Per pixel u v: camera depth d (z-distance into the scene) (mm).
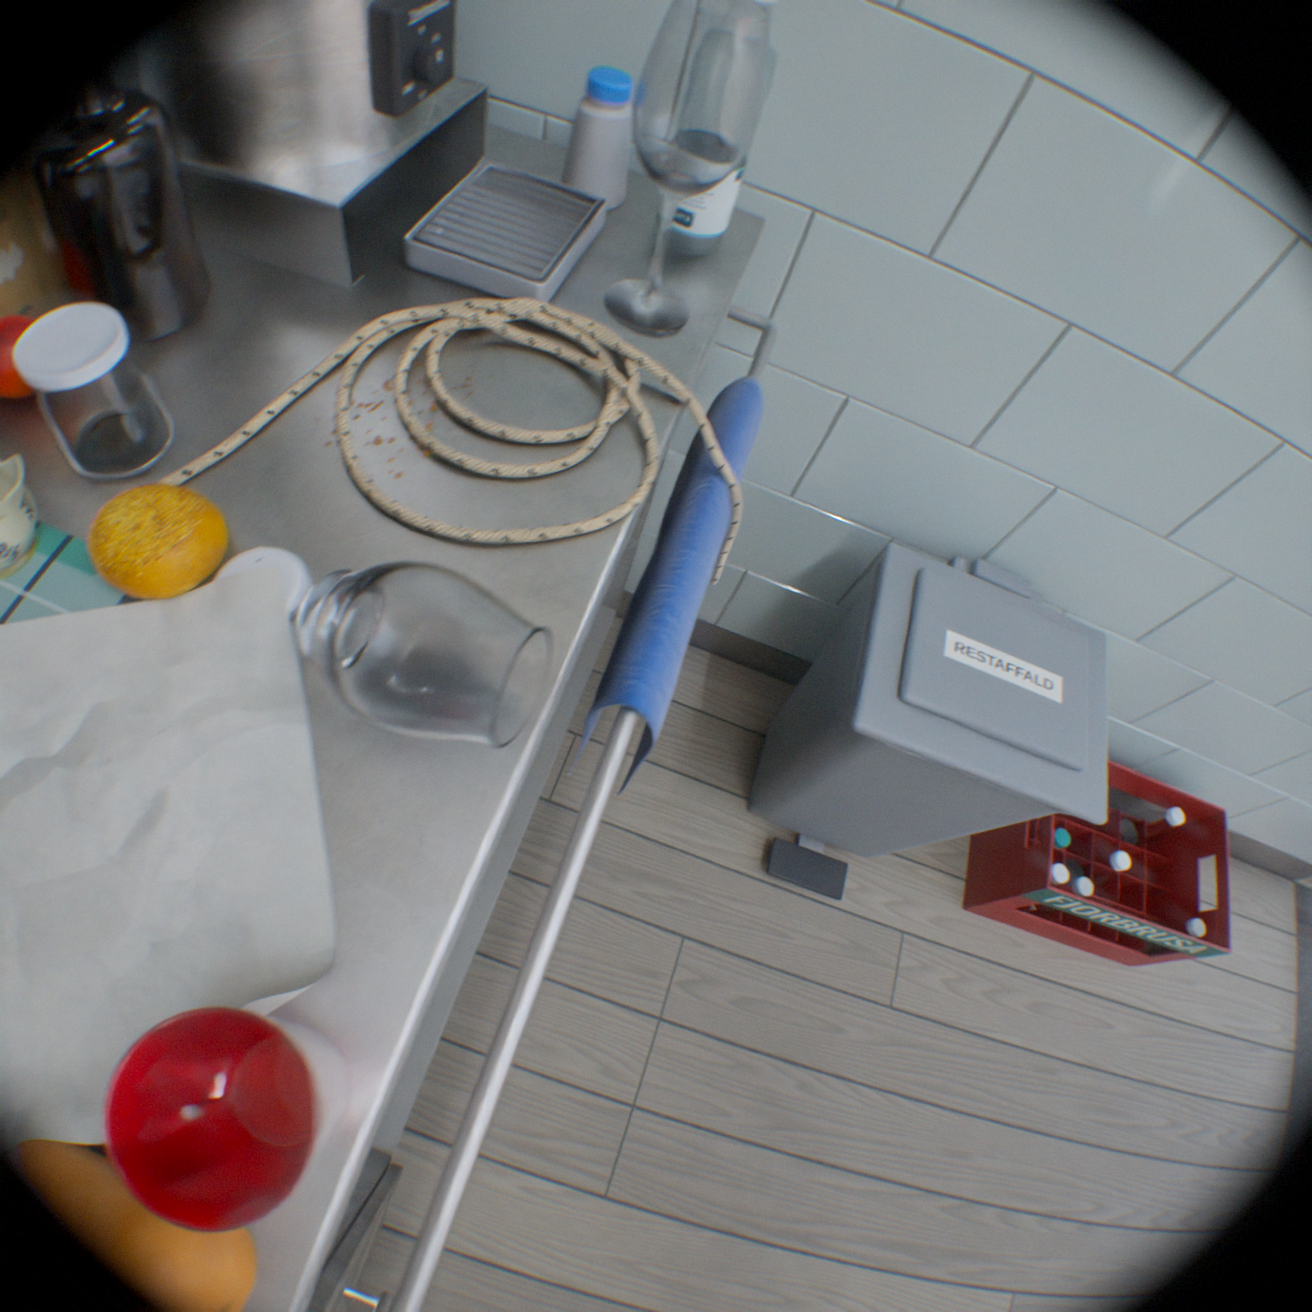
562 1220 990
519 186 584
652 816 1303
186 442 424
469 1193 983
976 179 616
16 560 353
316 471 433
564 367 515
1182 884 1303
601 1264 971
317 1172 277
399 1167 882
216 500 410
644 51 605
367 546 416
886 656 864
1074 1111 1201
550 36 613
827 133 623
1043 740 836
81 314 349
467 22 617
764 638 1382
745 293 796
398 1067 313
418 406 472
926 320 753
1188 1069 1274
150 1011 289
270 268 507
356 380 472
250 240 494
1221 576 899
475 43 634
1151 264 618
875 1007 1226
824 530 1082
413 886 339
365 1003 311
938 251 685
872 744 867
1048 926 1281
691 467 621
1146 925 1135
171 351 454
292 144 444
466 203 580
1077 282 661
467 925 1043
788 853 1281
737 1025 1169
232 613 368
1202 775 1299
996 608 915
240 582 370
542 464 460
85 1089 265
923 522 1005
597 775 455
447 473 452
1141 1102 1228
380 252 537
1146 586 962
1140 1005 1318
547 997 1132
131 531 351
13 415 407
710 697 1438
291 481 426
